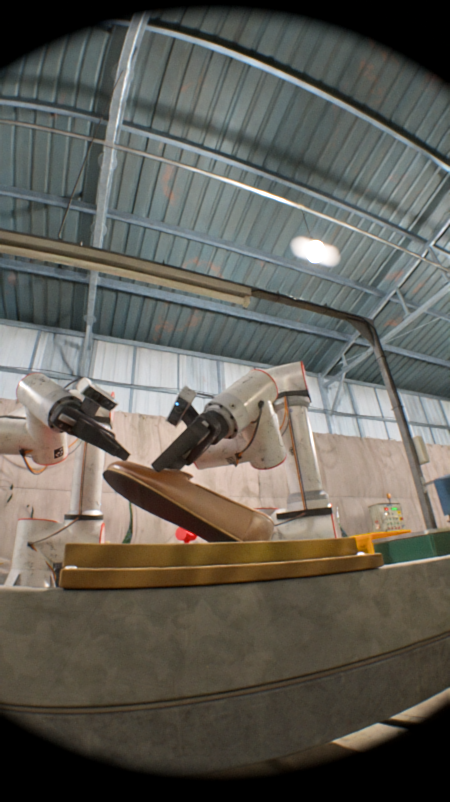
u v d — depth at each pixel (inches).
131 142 135.50
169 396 212.87
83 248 44.71
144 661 7.60
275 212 168.60
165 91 121.96
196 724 7.24
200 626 8.43
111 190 150.07
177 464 22.51
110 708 6.86
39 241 42.60
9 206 147.77
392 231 182.33
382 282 209.19
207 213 164.41
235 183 116.69
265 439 25.42
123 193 151.93
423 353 269.05
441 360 275.12
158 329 218.13
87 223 160.45
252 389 24.25
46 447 27.39
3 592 7.24
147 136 130.68
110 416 42.55
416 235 182.58
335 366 268.20
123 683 7.21
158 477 17.54
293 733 7.76
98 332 214.74
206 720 7.35
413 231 182.17
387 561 17.01
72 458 166.87
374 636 9.87
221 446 26.66
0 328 192.04
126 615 7.97
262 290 54.51
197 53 112.07
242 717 7.64
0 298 185.40
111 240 169.32
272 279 199.86
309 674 8.81
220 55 113.37
